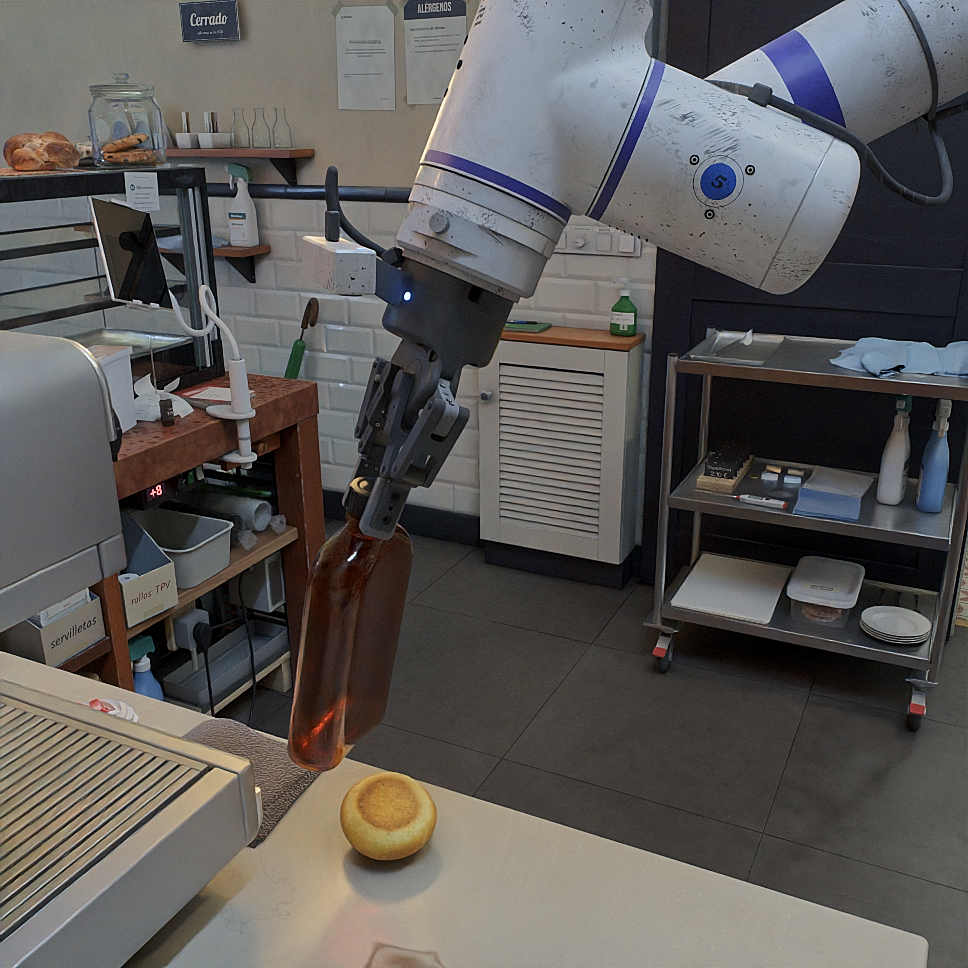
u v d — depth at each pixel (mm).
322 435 3637
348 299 3401
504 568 3304
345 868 743
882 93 687
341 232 3332
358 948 671
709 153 573
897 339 2618
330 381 3545
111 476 536
